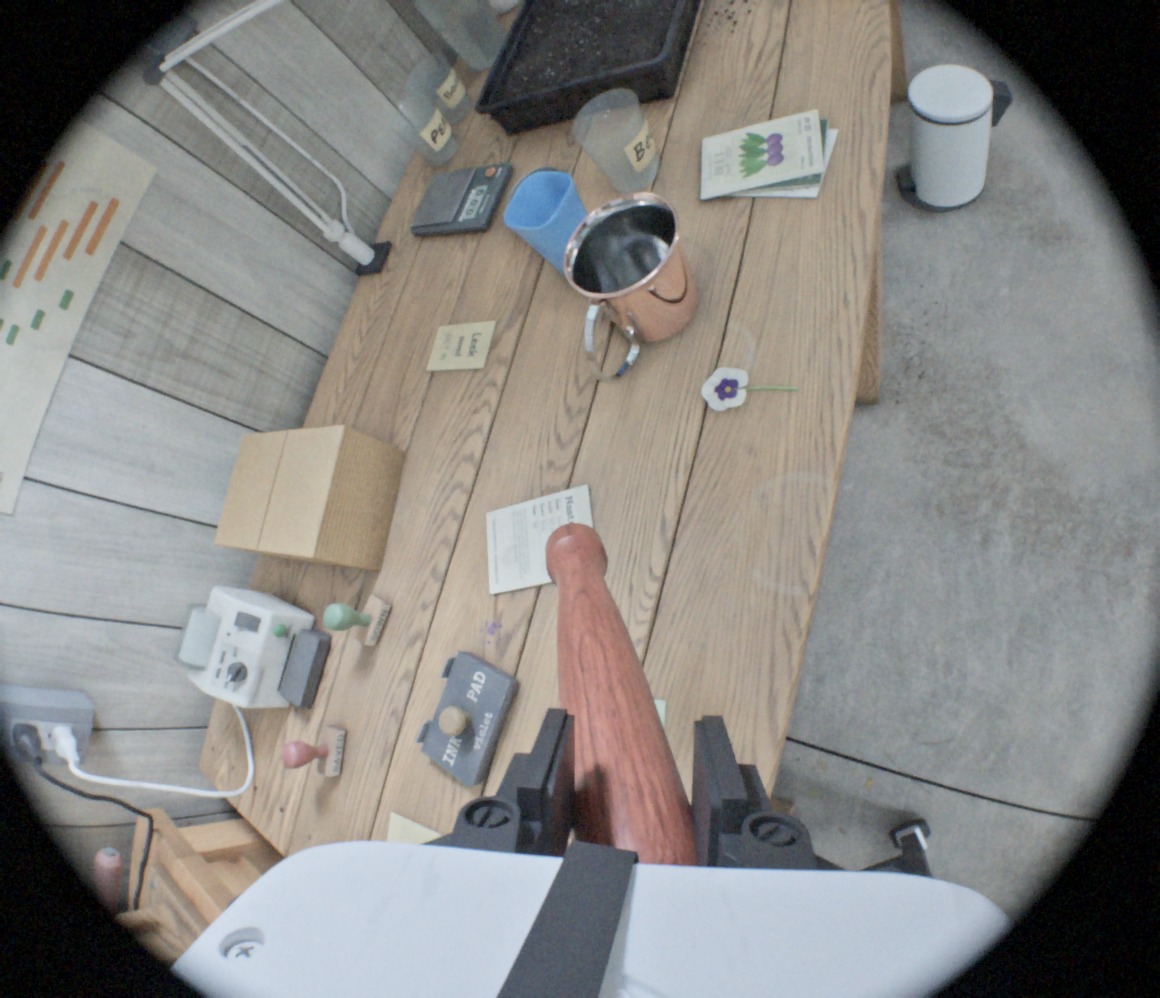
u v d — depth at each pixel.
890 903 0.056
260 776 0.603
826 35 0.499
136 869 0.580
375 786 0.516
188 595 0.659
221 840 0.642
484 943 0.053
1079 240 0.975
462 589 0.530
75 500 0.535
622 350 0.515
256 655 0.561
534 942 0.051
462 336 0.626
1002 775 0.836
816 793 0.975
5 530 0.476
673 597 0.426
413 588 0.561
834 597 1.059
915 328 1.114
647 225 0.455
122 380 0.560
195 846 0.608
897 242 1.179
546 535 0.495
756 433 0.429
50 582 0.521
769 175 0.477
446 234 0.704
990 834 0.816
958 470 1.006
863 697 0.985
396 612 0.563
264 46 0.605
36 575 0.507
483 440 0.569
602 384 0.515
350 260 0.784
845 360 0.410
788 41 0.520
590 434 0.507
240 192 0.631
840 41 0.489
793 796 0.994
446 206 0.685
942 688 0.924
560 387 0.539
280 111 0.648
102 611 0.572
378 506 0.586
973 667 0.908
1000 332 1.025
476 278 0.647
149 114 0.517
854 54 0.477
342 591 0.613
